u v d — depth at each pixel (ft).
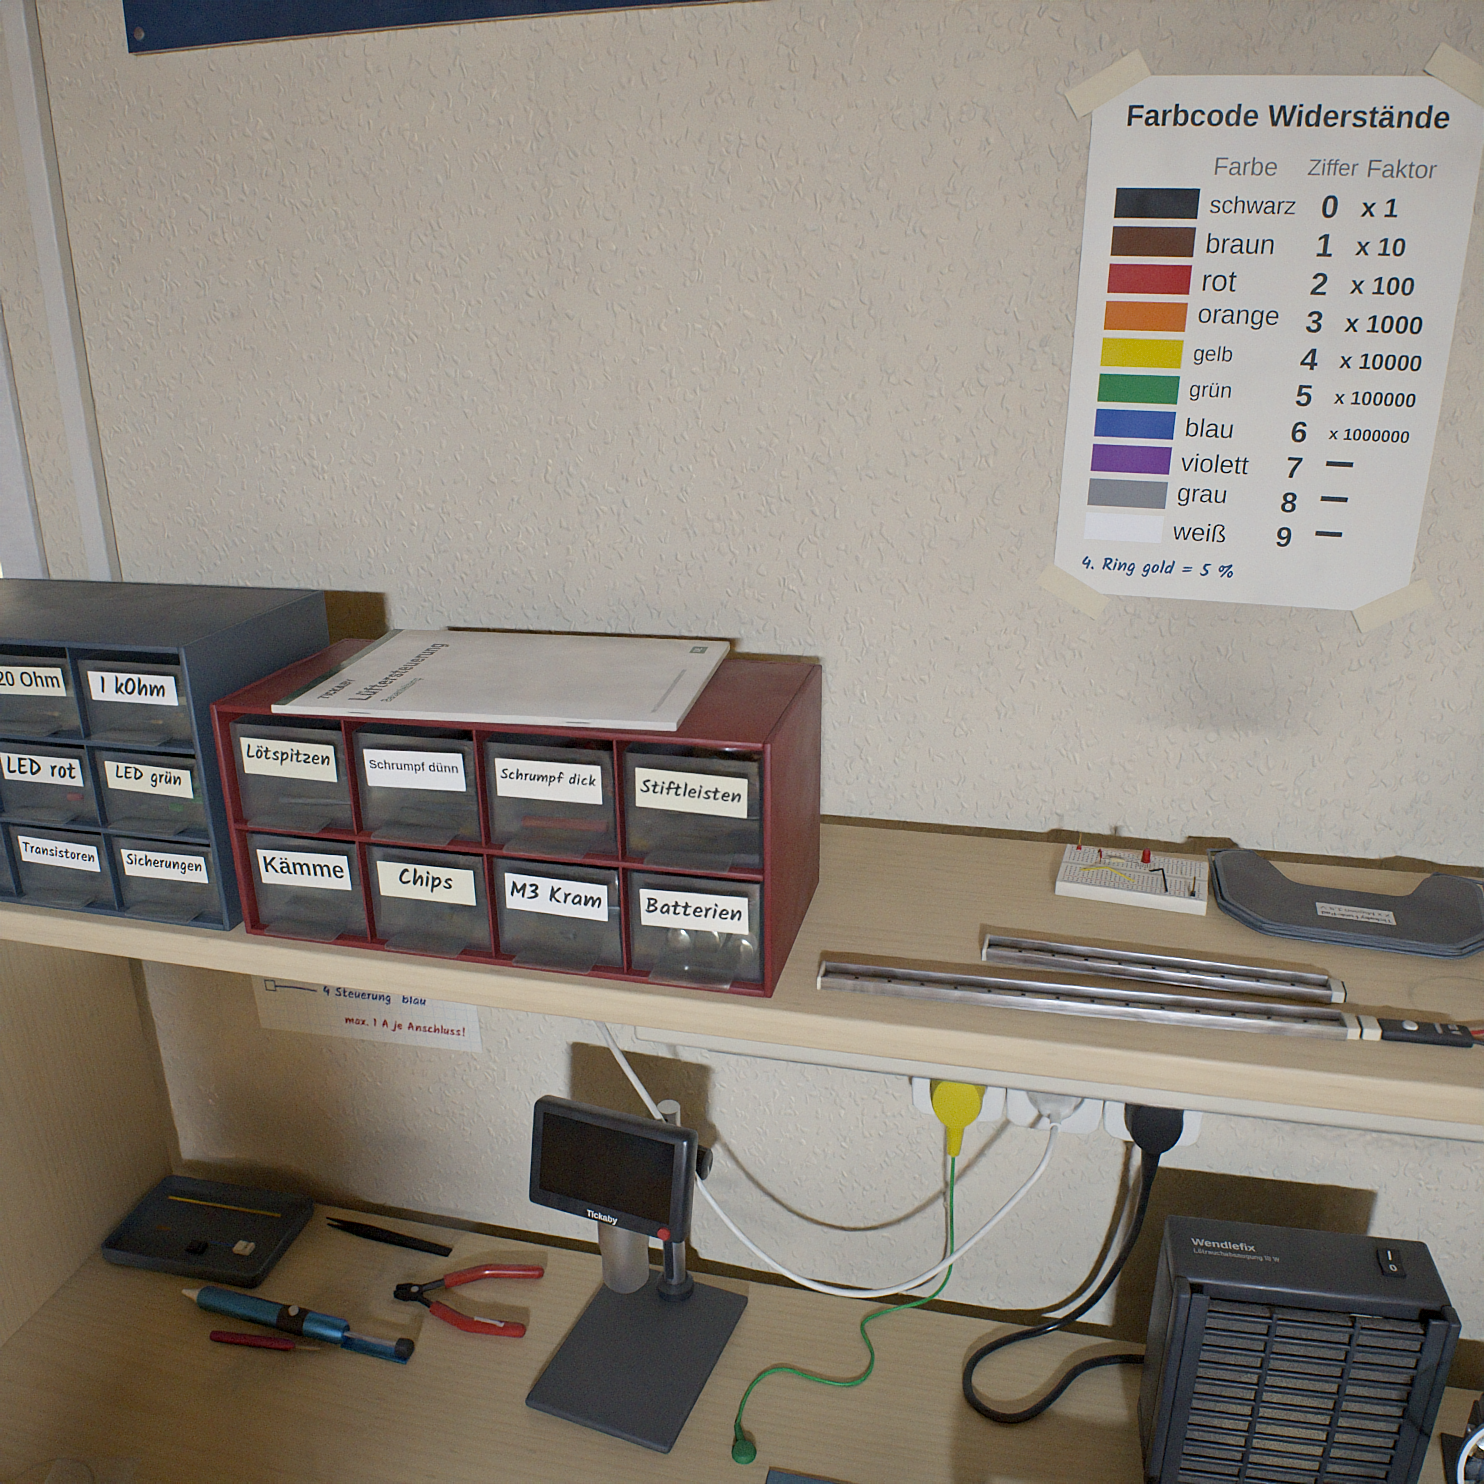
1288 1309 2.433
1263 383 2.344
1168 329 2.354
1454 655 2.423
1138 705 2.609
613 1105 3.287
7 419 3.015
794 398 2.573
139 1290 3.239
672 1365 2.965
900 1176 3.143
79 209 2.817
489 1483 2.694
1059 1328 3.066
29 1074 3.100
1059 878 2.364
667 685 2.124
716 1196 3.305
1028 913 2.296
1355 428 2.330
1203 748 2.606
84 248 2.847
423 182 2.609
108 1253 3.315
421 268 2.671
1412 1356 2.368
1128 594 2.535
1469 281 2.207
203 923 2.267
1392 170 2.175
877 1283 3.273
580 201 2.545
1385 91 2.138
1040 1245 3.111
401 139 2.590
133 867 2.284
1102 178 2.296
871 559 2.645
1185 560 2.486
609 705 2.023
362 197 2.651
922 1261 3.215
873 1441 2.791
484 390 2.728
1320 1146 2.838
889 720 2.753
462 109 2.539
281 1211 3.525
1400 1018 1.933
